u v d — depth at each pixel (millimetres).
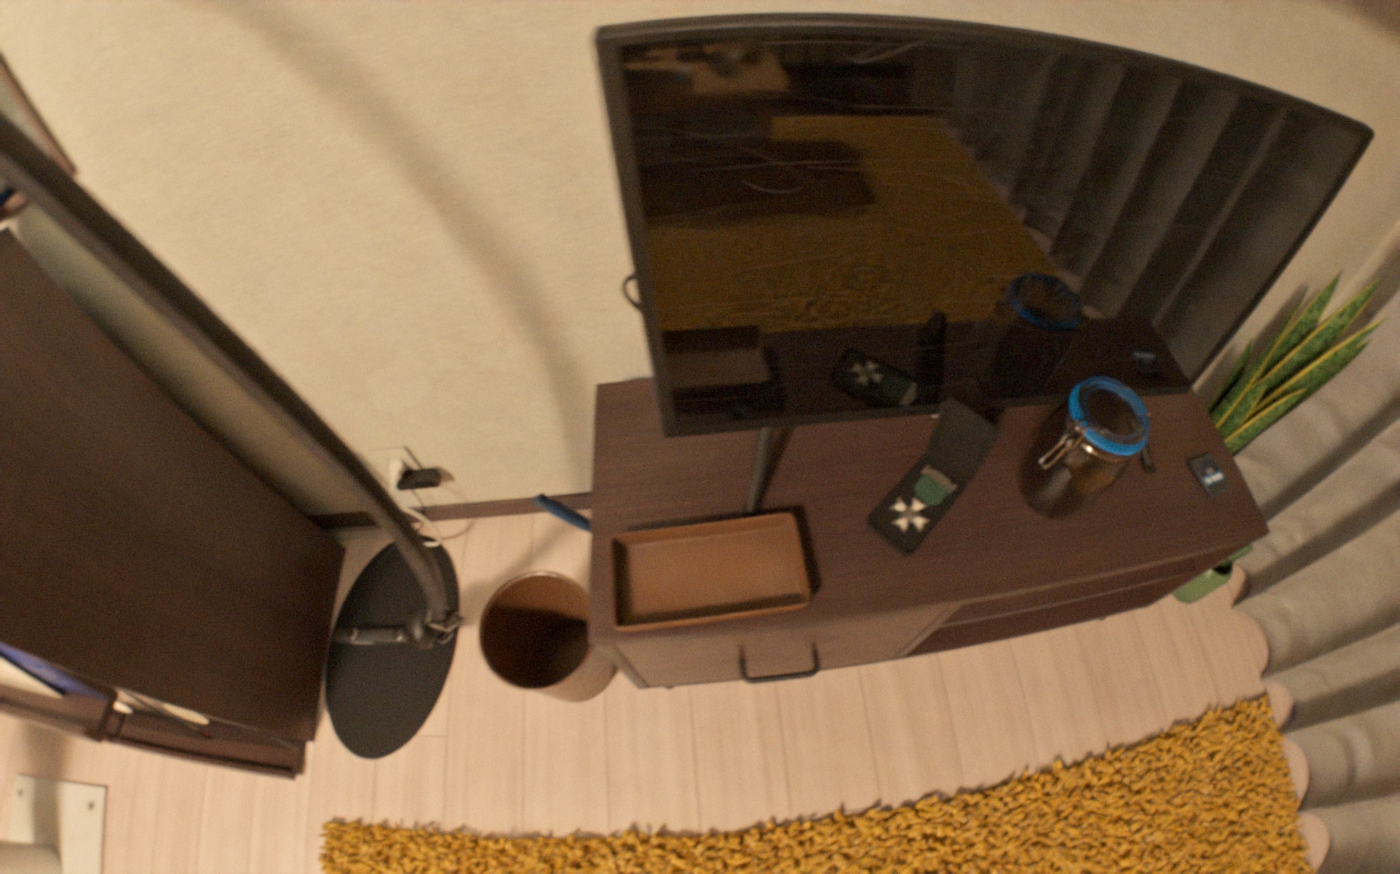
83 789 737
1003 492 636
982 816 755
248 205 489
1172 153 343
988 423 520
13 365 375
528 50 423
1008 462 658
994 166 365
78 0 246
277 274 575
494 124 479
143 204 445
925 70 305
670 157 353
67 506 449
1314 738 682
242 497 790
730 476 666
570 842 776
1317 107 286
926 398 607
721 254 427
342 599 1028
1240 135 319
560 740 882
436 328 694
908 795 807
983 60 296
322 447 434
